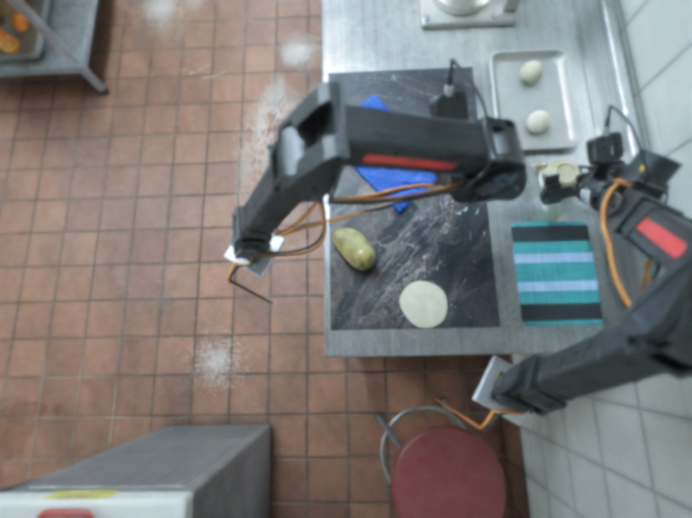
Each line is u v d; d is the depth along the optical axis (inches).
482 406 58.01
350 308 29.73
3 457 59.20
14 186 69.31
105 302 63.92
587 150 25.47
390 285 30.00
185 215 66.74
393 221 31.13
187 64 73.52
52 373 61.70
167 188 68.00
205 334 62.08
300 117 16.10
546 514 44.86
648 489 28.84
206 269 64.46
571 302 29.16
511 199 22.40
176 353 61.60
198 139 69.89
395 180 31.80
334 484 56.49
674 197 25.83
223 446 44.72
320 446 57.70
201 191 67.61
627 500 31.15
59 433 59.64
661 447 27.50
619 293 20.53
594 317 28.85
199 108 71.30
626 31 29.91
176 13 76.24
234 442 46.56
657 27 26.89
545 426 44.56
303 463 57.28
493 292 29.55
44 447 59.27
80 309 63.83
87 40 66.61
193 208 66.97
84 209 67.76
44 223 67.49
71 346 62.54
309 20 74.59
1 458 59.18
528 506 49.56
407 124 16.23
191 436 50.24
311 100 15.52
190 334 62.18
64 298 64.35
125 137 70.59
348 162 16.33
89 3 67.81
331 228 31.21
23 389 61.34
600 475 34.57
